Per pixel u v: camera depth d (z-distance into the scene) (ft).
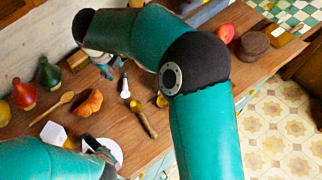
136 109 2.802
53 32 2.832
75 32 1.551
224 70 0.903
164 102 2.770
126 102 2.862
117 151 2.657
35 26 2.641
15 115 3.014
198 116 0.938
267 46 2.678
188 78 0.906
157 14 1.021
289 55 2.785
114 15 1.220
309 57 5.190
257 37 2.736
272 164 5.114
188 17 2.970
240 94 2.707
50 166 0.865
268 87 5.730
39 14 2.566
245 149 5.300
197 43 0.881
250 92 3.143
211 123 0.931
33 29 2.654
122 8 1.219
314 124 5.286
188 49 0.891
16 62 2.842
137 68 3.009
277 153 5.178
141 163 2.582
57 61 3.202
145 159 2.591
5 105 2.824
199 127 0.949
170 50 0.949
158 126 2.701
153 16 1.024
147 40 1.029
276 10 3.596
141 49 1.067
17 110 3.036
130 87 2.926
